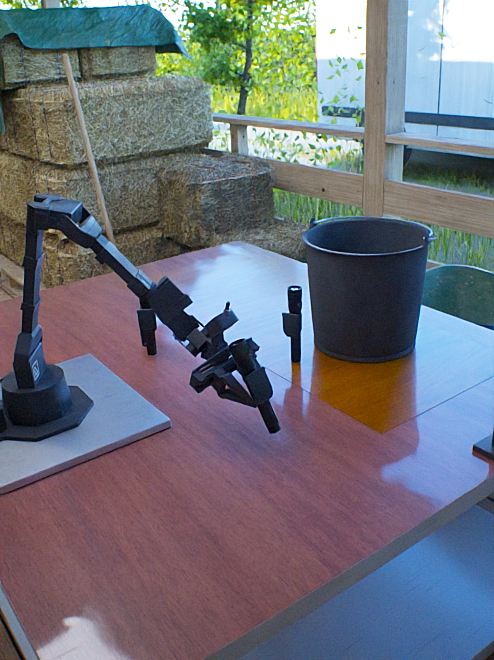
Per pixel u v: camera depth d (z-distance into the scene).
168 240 3.318
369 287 1.417
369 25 2.587
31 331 1.244
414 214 2.681
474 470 1.124
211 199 3.007
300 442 1.231
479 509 1.764
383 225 1.625
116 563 0.965
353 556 0.955
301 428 1.274
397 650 1.371
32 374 1.257
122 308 1.894
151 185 3.460
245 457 1.196
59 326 1.796
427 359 1.509
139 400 1.369
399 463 1.155
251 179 3.089
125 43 3.604
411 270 1.425
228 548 0.983
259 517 1.044
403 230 1.596
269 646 1.399
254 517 1.045
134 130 3.268
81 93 3.078
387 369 1.474
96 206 3.303
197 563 0.958
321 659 1.362
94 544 1.004
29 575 0.949
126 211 3.430
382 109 2.659
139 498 1.102
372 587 1.536
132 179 3.377
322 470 1.148
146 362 1.568
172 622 0.860
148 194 3.453
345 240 1.652
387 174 2.767
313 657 1.367
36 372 1.280
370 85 2.673
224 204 3.036
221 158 3.332
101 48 3.575
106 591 0.915
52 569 0.958
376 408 1.325
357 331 1.472
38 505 1.096
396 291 1.429
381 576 1.566
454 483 1.095
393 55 2.582
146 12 3.635
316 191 3.124
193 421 1.317
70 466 1.191
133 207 3.432
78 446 1.222
